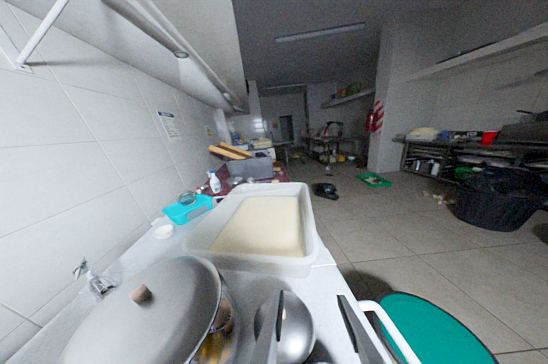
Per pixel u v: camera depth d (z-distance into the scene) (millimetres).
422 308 559
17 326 370
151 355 156
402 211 1684
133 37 671
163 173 1007
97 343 166
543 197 1036
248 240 461
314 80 4576
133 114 854
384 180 2435
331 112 5423
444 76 2224
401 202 1857
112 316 189
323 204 2010
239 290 356
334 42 2505
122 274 436
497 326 736
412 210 1682
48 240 447
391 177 2636
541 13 1447
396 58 2140
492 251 1113
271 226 515
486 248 1141
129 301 204
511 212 1174
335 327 274
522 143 1466
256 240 457
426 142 2079
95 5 501
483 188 1199
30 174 438
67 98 562
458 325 507
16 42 461
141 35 664
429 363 436
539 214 1418
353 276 1046
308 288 344
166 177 1029
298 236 464
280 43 2249
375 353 68
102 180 626
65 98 556
